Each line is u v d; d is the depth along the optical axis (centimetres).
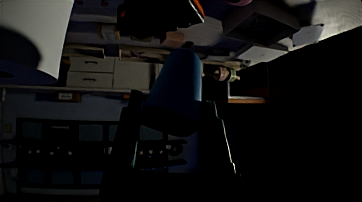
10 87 117.8
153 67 176.5
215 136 13.3
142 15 28.2
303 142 277.3
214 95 258.0
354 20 29.0
